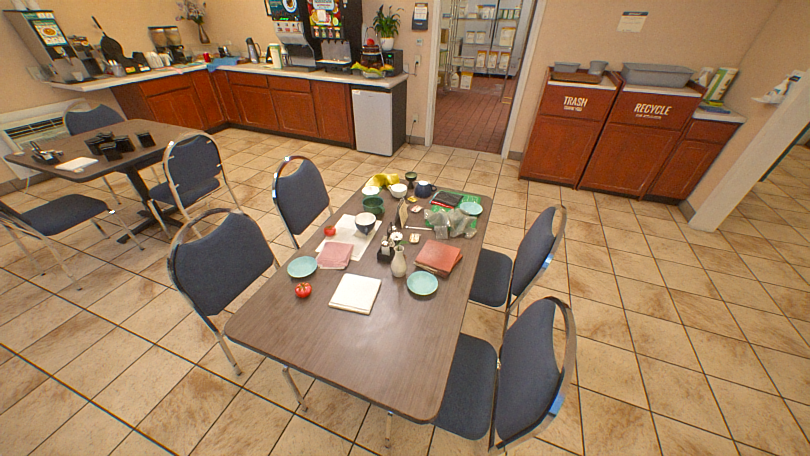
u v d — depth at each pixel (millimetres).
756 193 3190
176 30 4079
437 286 1126
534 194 3119
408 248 1298
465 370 1149
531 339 918
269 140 4234
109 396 1492
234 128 4612
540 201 3010
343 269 1192
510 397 903
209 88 4124
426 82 3651
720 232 2635
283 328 974
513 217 2779
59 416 1418
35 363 1622
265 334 956
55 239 2452
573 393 1529
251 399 1488
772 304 2001
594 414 1451
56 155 2018
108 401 1473
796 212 2902
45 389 1515
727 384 1574
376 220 1461
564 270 2234
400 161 3728
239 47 4332
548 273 2207
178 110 3809
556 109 2824
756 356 1704
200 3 4156
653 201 3022
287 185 1583
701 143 2550
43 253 2318
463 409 1039
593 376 1599
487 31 7272
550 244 1184
